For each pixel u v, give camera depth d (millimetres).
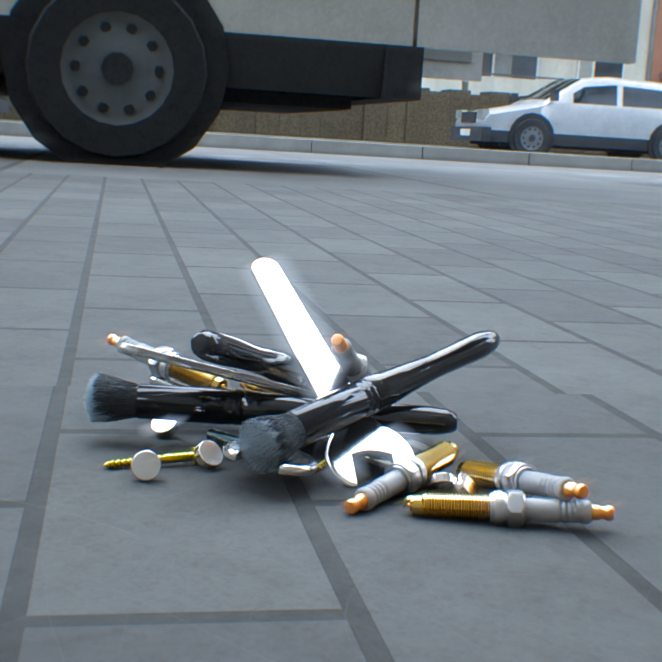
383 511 423
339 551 380
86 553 364
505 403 614
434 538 398
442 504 416
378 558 375
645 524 426
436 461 456
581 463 504
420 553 382
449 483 448
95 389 484
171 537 383
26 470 447
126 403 486
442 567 371
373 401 467
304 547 381
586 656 312
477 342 525
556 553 390
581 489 407
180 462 470
